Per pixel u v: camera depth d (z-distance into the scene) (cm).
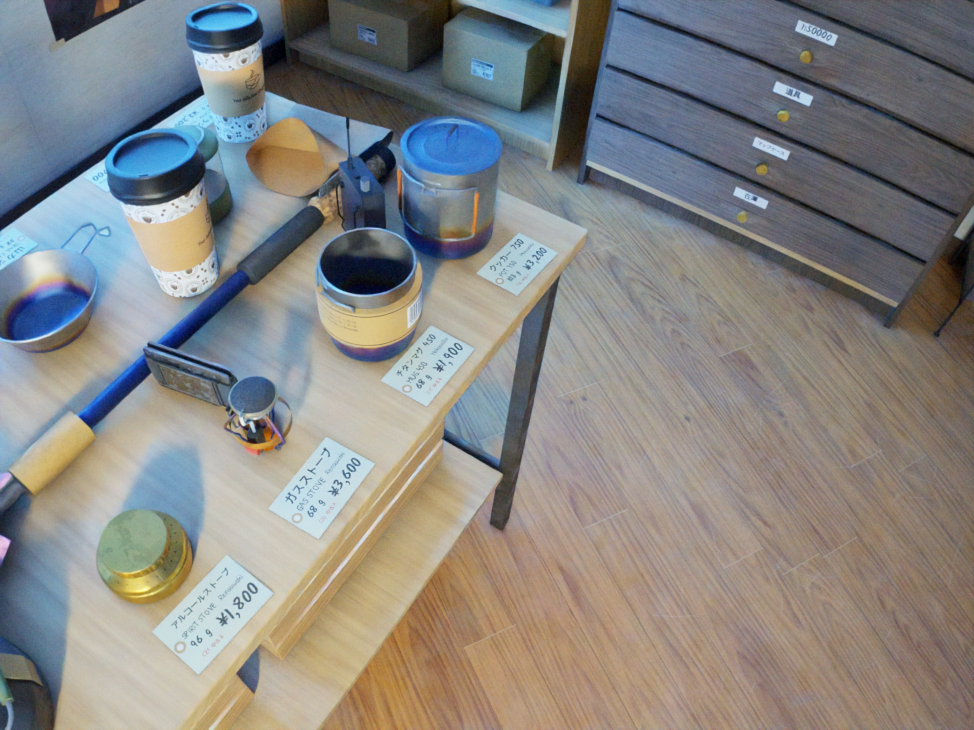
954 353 172.2
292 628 94.7
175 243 64.5
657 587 130.6
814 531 139.4
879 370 166.7
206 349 67.0
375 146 80.6
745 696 118.8
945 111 131.9
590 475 144.3
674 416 154.5
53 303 69.2
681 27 154.3
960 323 179.1
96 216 77.4
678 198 183.9
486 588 128.6
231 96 80.8
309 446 61.5
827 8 132.2
